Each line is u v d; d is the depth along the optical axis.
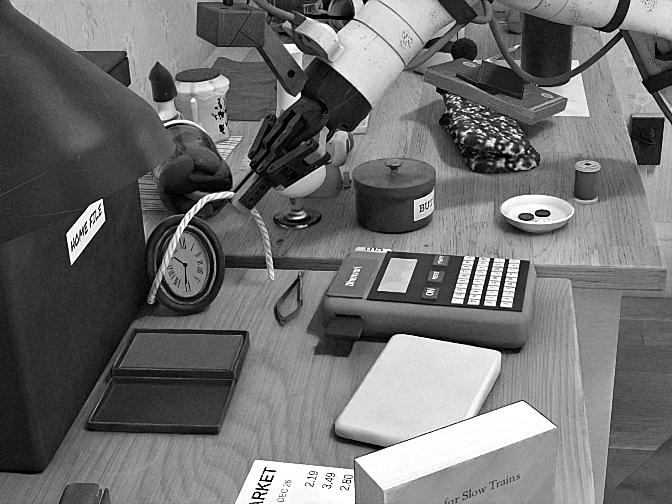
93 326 0.956
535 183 1.393
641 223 1.273
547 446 0.588
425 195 1.265
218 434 0.896
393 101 1.713
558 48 1.717
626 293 2.669
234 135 1.596
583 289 1.239
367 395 0.908
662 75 1.234
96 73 0.464
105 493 0.776
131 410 0.926
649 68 1.247
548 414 0.905
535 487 0.595
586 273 1.186
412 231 1.275
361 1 2.063
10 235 0.419
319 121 1.042
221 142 1.564
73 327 0.908
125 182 0.439
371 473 0.556
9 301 0.791
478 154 1.443
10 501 0.827
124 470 0.856
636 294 2.667
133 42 1.673
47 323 0.852
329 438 0.885
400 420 0.876
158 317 1.078
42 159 0.422
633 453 2.105
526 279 1.030
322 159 1.029
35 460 0.850
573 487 0.818
